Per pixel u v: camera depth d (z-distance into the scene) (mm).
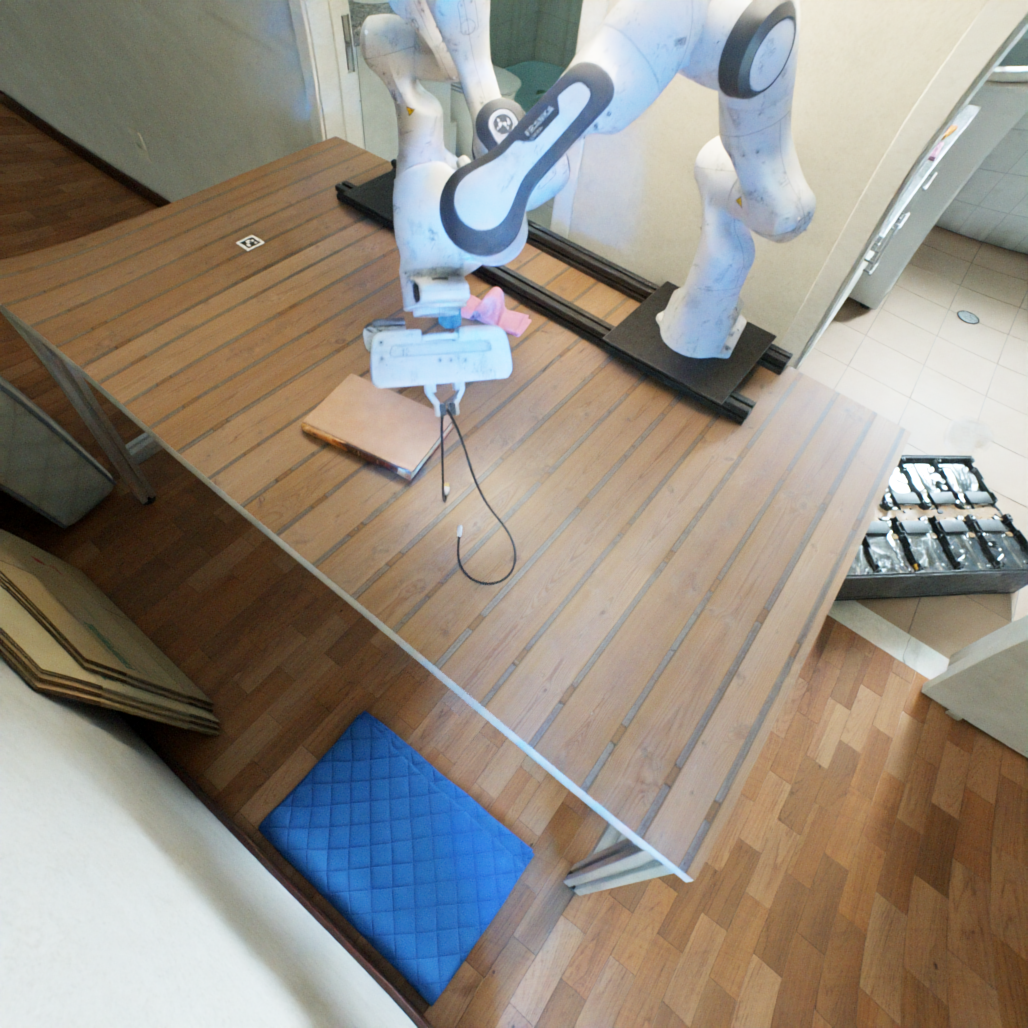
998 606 2046
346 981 1038
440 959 1317
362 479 1071
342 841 1439
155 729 1558
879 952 1435
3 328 2349
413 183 754
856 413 1305
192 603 1771
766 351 1333
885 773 1677
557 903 1425
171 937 599
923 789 1661
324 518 1016
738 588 1017
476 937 1351
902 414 2581
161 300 1298
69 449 1711
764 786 1629
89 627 1325
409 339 810
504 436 1166
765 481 1163
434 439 1109
